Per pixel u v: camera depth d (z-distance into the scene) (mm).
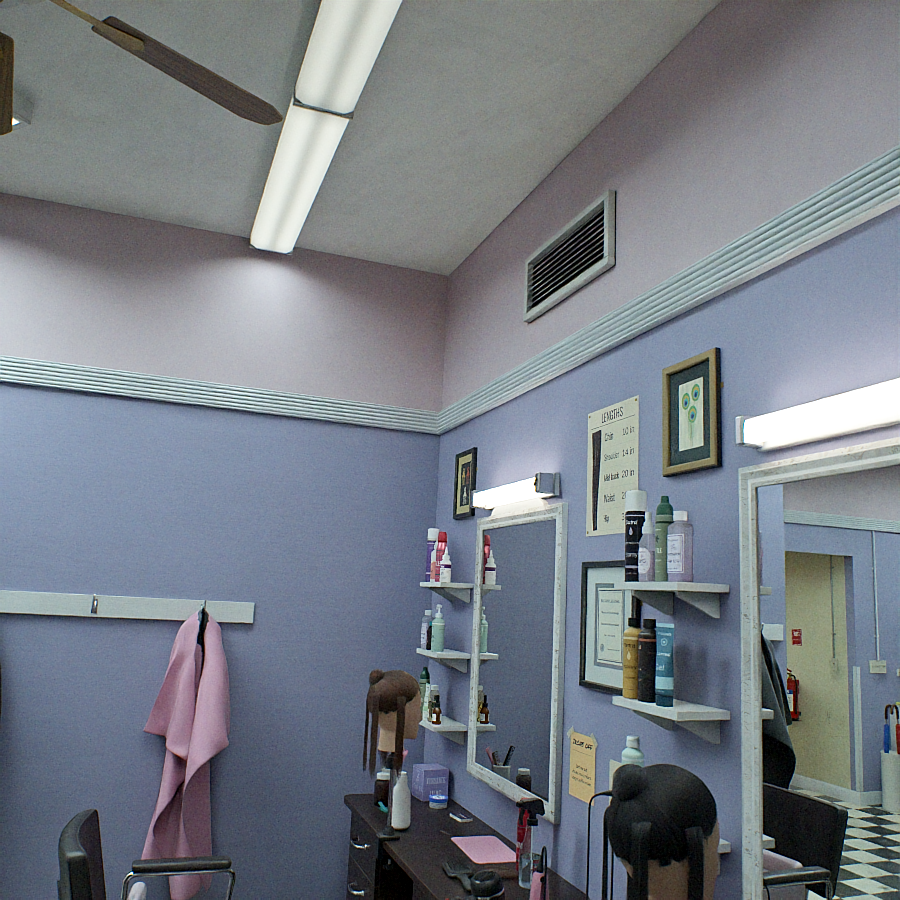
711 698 1891
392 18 2201
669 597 2068
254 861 3375
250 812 3401
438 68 2494
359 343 3903
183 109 2772
